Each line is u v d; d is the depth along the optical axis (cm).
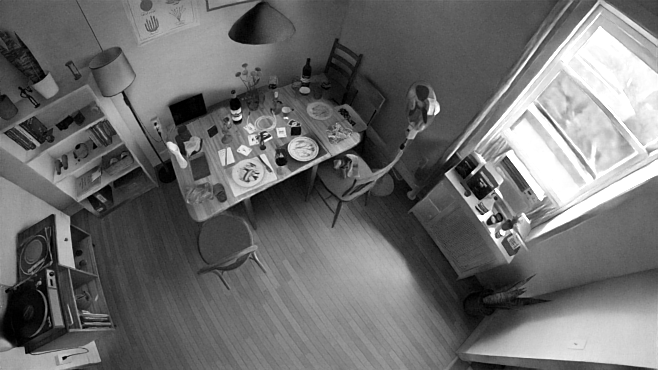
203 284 180.7
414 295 204.9
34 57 69.3
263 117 177.3
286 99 190.5
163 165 208.5
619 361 54.5
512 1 90.7
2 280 75.4
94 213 169.6
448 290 210.8
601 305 85.9
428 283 212.1
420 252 226.4
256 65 210.9
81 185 149.4
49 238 104.6
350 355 172.2
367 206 241.4
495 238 159.9
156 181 211.7
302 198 234.5
